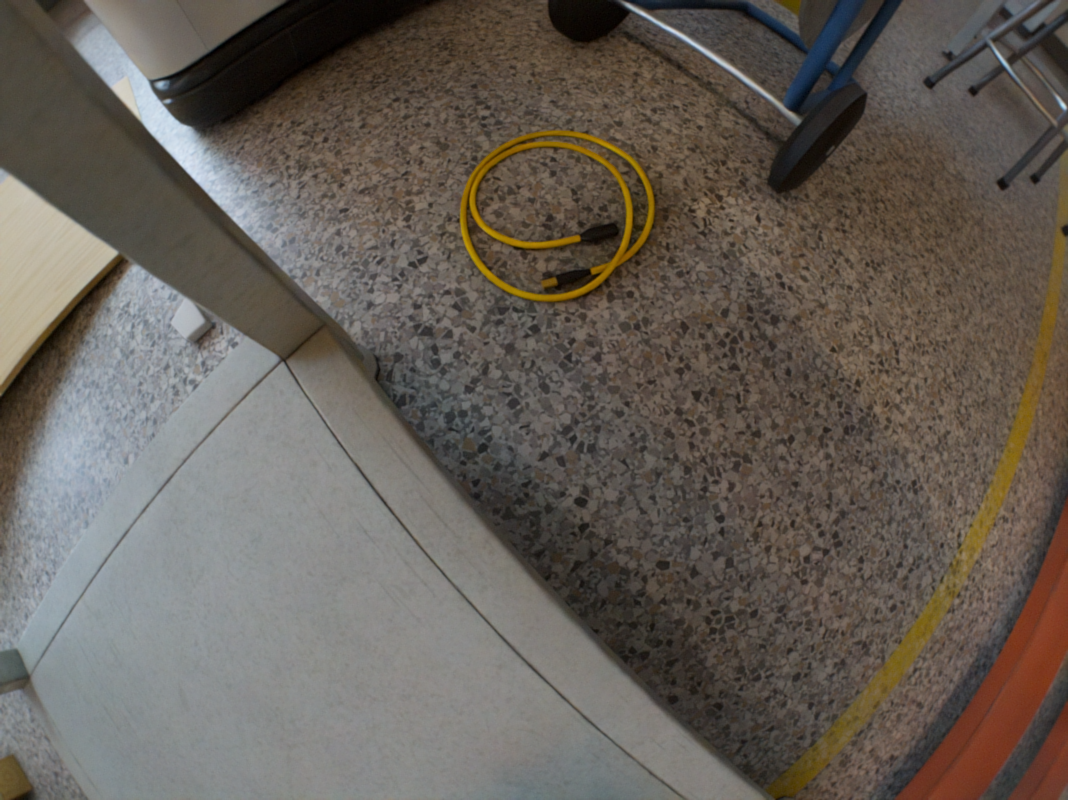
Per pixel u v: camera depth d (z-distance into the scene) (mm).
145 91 537
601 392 425
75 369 424
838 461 415
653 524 403
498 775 233
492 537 265
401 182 469
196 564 255
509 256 451
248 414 276
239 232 195
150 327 435
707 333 438
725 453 416
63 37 57
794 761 349
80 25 686
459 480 409
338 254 451
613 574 394
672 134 489
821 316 446
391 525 265
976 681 353
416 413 420
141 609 245
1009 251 489
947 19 703
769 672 373
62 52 54
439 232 456
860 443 419
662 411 423
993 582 382
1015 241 496
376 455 273
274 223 460
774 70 531
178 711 230
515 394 424
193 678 237
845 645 376
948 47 590
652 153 481
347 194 466
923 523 401
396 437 275
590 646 253
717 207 468
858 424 423
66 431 407
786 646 378
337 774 229
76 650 230
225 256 178
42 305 399
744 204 471
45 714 208
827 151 386
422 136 483
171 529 259
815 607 386
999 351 448
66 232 435
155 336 433
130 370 425
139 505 261
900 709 354
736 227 464
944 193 501
